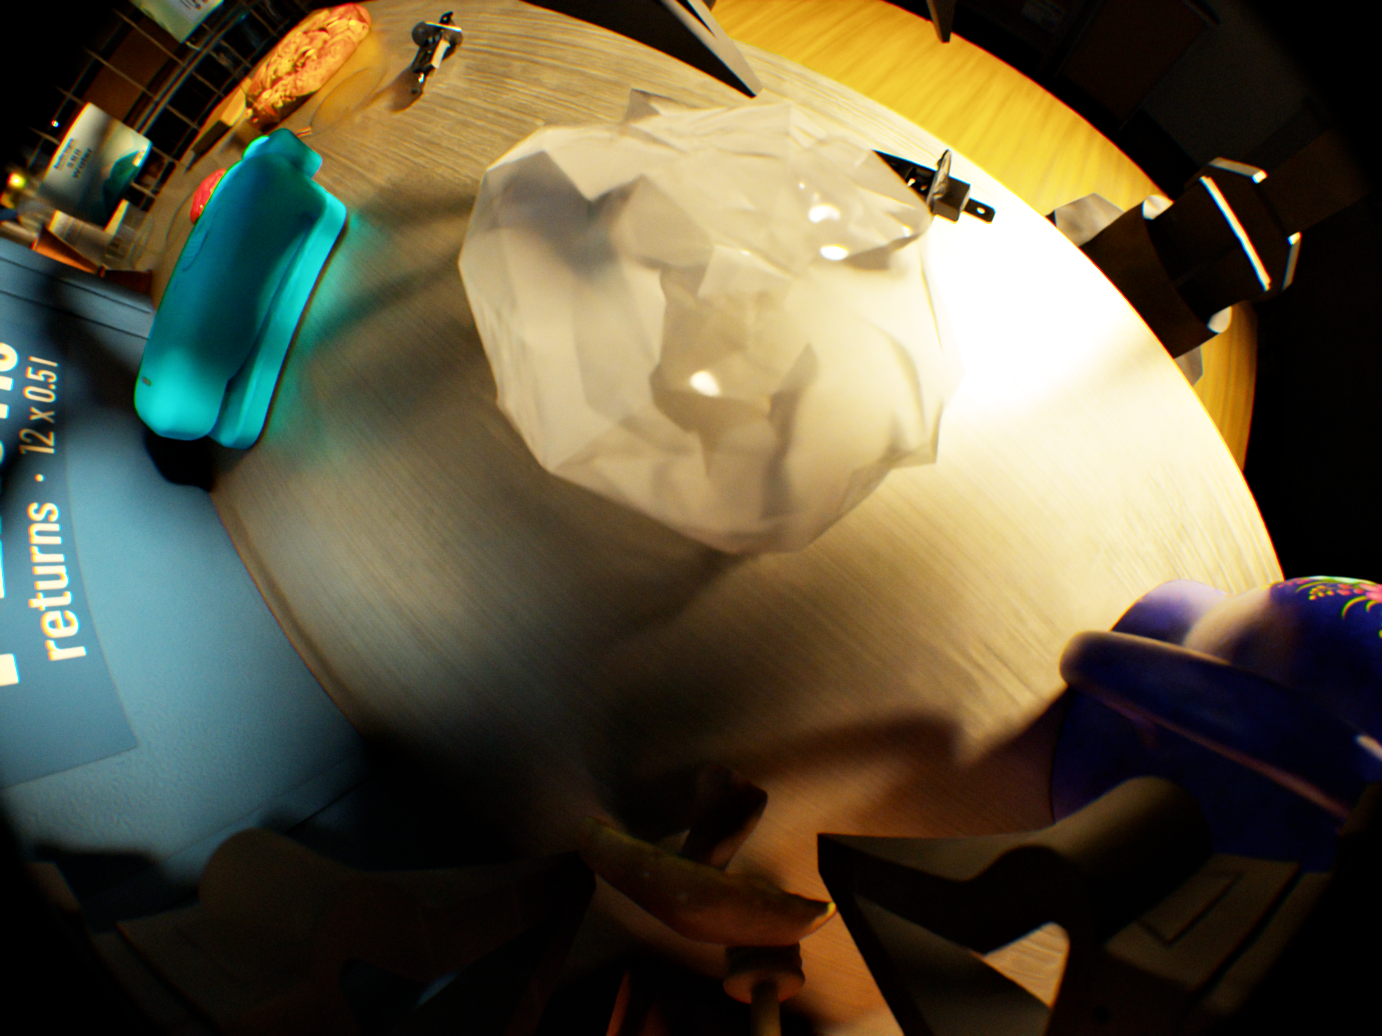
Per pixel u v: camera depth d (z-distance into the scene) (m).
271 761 0.071
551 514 0.104
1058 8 0.622
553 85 0.111
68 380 0.057
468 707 0.104
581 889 0.071
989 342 0.096
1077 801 0.075
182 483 0.102
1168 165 0.851
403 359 0.110
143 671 0.052
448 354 0.108
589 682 0.101
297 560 0.112
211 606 0.086
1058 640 0.091
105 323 0.084
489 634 0.104
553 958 0.052
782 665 0.098
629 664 0.101
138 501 0.077
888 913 0.053
